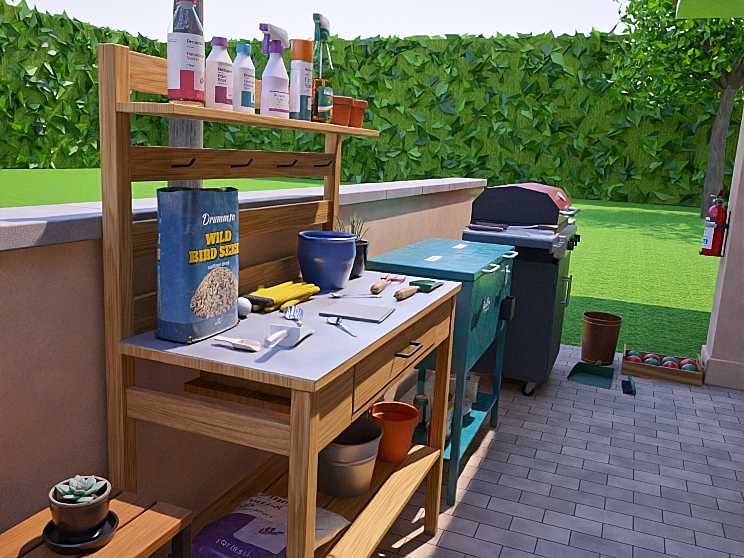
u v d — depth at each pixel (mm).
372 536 1609
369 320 1512
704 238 3863
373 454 1785
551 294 3327
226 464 1809
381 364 1464
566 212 3353
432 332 1839
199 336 1286
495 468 2674
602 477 2646
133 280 1377
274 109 1546
